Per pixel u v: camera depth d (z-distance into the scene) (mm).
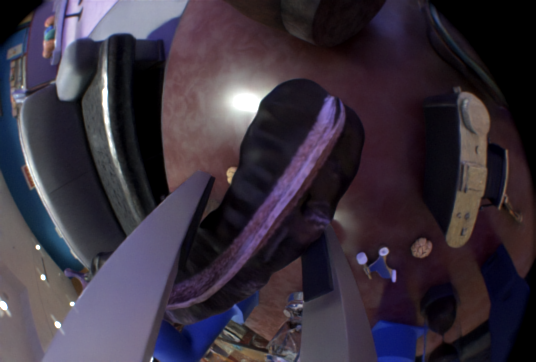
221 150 265
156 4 379
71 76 350
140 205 915
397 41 51
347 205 202
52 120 539
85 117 690
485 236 70
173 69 209
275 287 393
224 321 383
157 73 716
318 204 59
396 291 211
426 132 91
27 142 459
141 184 876
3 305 1113
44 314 2329
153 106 889
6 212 2358
